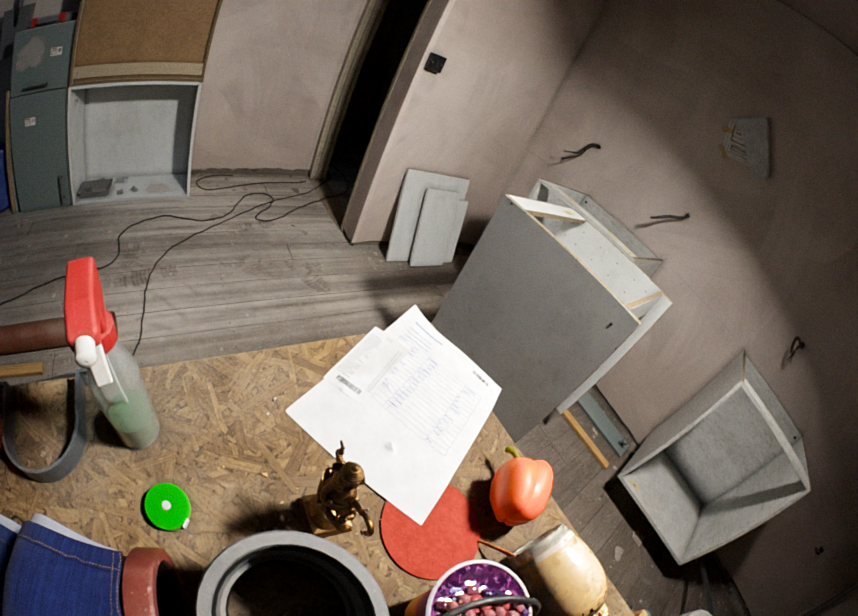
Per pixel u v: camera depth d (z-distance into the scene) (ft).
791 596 2.389
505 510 1.169
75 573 0.325
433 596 0.666
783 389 3.552
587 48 5.512
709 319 4.659
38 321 2.493
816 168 2.697
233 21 4.639
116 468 0.808
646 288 3.802
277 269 5.511
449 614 0.612
